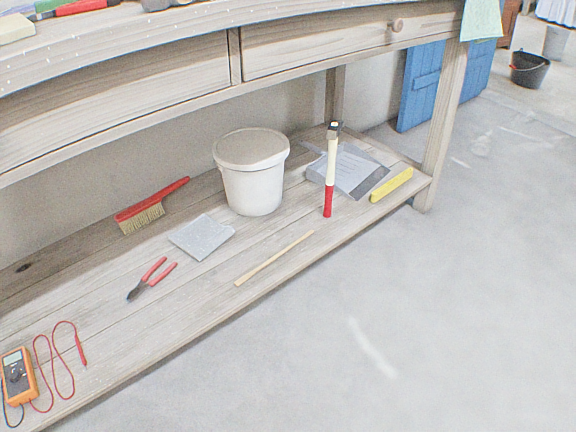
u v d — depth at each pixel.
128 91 0.518
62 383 0.760
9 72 0.361
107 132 0.528
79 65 0.418
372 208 1.256
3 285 0.972
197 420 0.888
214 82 0.609
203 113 1.338
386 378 0.983
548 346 1.024
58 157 0.492
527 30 4.619
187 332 0.891
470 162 1.825
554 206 1.558
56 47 0.387
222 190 1.334
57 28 0.438
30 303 0.930
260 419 0.897
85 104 0.483
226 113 1.406
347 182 1.362
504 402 0.902
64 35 0.394
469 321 1.117
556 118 2.305
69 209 1.154
